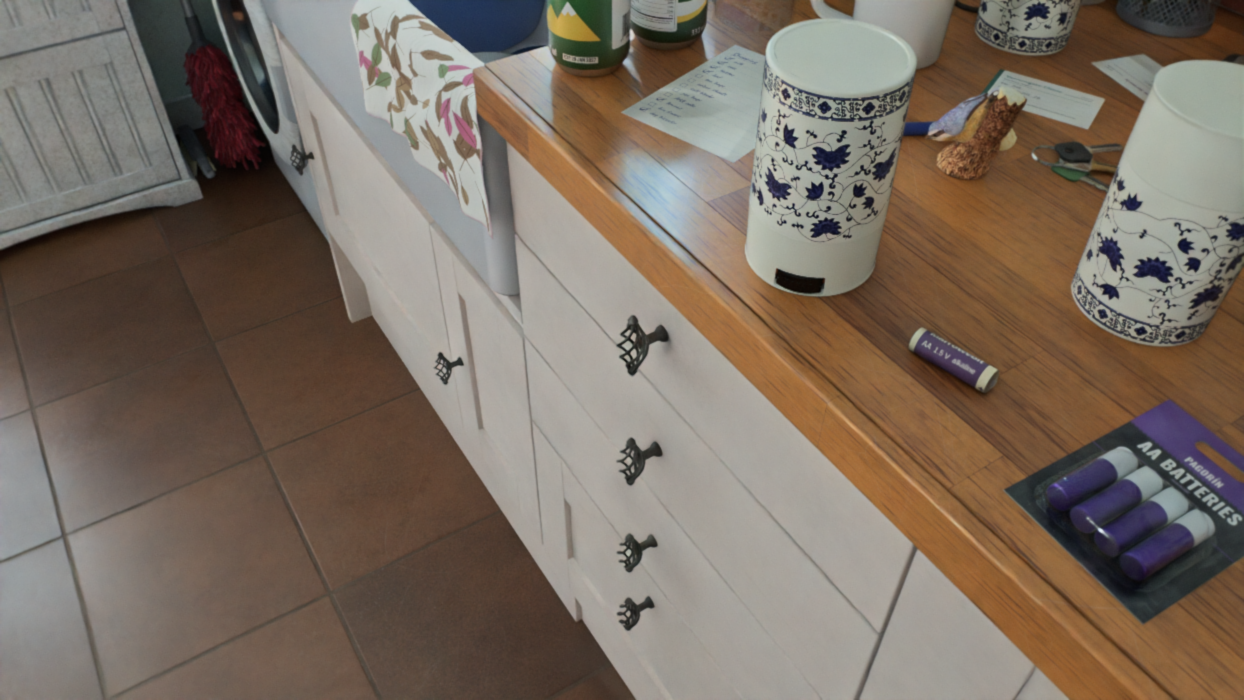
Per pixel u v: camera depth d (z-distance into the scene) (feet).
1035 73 2.547
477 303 3.599
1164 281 1.681
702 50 2.615
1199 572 1.423
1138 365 1.746
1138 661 1.321
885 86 1.563
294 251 6.841
